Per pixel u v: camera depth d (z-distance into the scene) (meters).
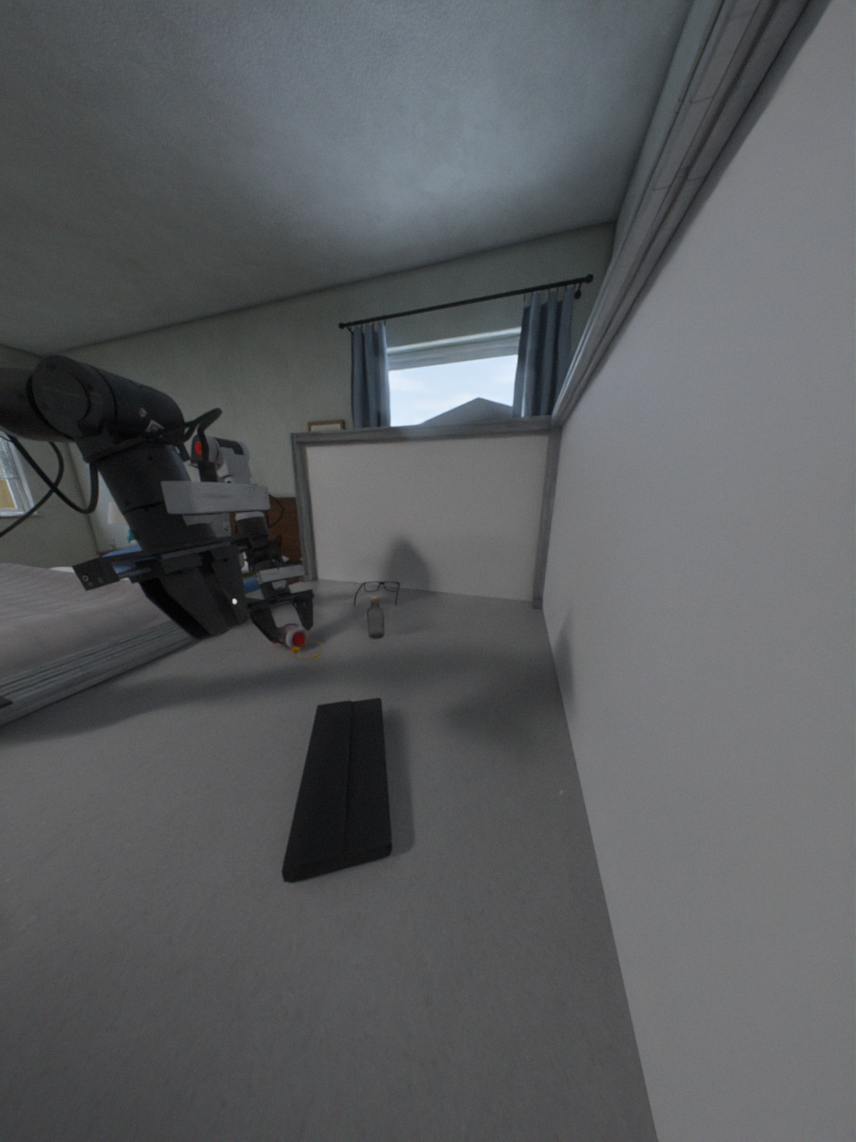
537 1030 0.177
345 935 0.215
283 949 0.208
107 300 1.946
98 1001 0.186
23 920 0.221
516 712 0.442
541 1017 0.182
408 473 0.943
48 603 1.279
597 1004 0.187
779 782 0.099
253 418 2.204
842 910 0.079
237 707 0.446
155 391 0.262
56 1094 0.157
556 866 0.257
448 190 1.230
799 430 0.102
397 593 0.901
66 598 1.344
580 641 0.384
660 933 0.158
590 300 1.449
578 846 0.272
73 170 1.169
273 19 0.794
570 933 0.217
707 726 0.136
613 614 0.270
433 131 1.033
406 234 1.437
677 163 0.166
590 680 0.325
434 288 1.640
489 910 0.229
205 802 0.307
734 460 0.132
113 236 1.465
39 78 0.911
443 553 0.973
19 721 0.415
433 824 0.289
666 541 0.186
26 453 0.297
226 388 2.213
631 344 0.282
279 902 0.232
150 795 0.314
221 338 2.123
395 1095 0.158
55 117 1.005
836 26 0.101
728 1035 0.111
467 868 0.255
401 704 0.456
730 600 0.128
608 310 0.295
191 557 0.260
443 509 0.937
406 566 1.025
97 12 0.786
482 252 1.534
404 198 1.265
